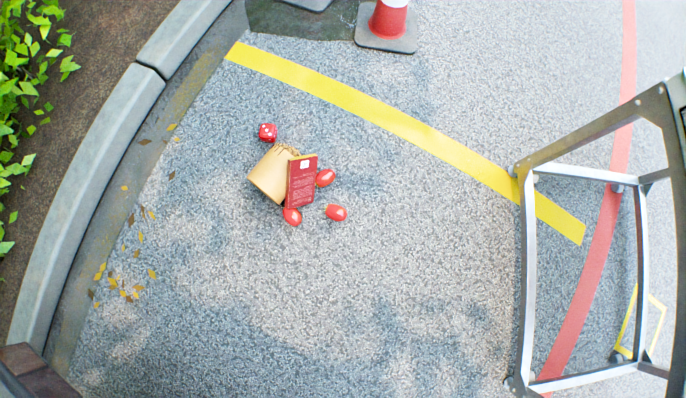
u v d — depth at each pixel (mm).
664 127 424
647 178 962
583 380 927
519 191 1043
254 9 1200
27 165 978
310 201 1089
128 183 1116
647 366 871
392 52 1175
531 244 984
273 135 1082
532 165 965
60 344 1040
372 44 1160
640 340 940
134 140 1136
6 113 758
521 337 968
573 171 1015
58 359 1032
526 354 942
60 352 1036
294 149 1021
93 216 1109
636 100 485
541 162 923
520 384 920
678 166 399
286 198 1022
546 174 1048
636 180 1016
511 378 1024
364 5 1184
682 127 377
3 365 396
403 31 1160
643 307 956
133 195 1111
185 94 1157
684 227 389
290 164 947
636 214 1032
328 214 1065
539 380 963
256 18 1193
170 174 1118
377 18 1089
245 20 1197
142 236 1093
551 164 1017
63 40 842
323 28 1186
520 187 1036
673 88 382
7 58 659
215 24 1196
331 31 1185
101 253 1085
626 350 1044
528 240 986
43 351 1041
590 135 664
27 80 1043
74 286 1069
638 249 1014
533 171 1030
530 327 953
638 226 1019
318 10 1181
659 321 1056
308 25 1188
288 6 1201
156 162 1125
